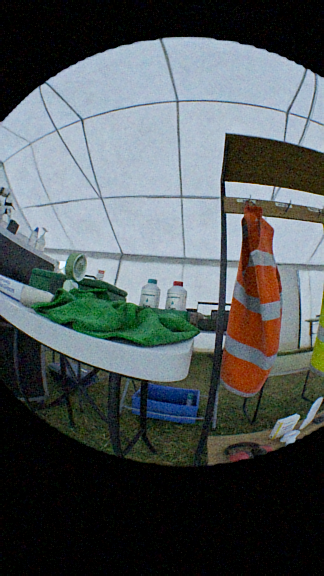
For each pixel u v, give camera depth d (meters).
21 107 0.702
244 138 0.572
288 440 0.149
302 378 1.192
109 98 1.466
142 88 1.363
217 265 3.792
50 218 3.444
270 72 0.841
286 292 3.410
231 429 0.538
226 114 1.747
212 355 2.827
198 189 2.705
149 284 0.569
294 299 3.323
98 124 1.913
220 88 1.353
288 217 0.705
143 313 0.323
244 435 0.319
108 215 3.236
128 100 1.583
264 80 1.032
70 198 3.008
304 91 0.956
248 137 0.564
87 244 4.017
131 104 1.683
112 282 3.768
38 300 0.254
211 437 0.334
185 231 3.380
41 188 2.791
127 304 0.337
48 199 3.029
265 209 0.729
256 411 0.604
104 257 4.053
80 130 1.958
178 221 3.220
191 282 3.670
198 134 2.018
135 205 3.053
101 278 3.812
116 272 3.866
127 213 3.207
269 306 0.433
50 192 2.883
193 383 1.404
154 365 0.173
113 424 0.184
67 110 1.469
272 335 0.402
